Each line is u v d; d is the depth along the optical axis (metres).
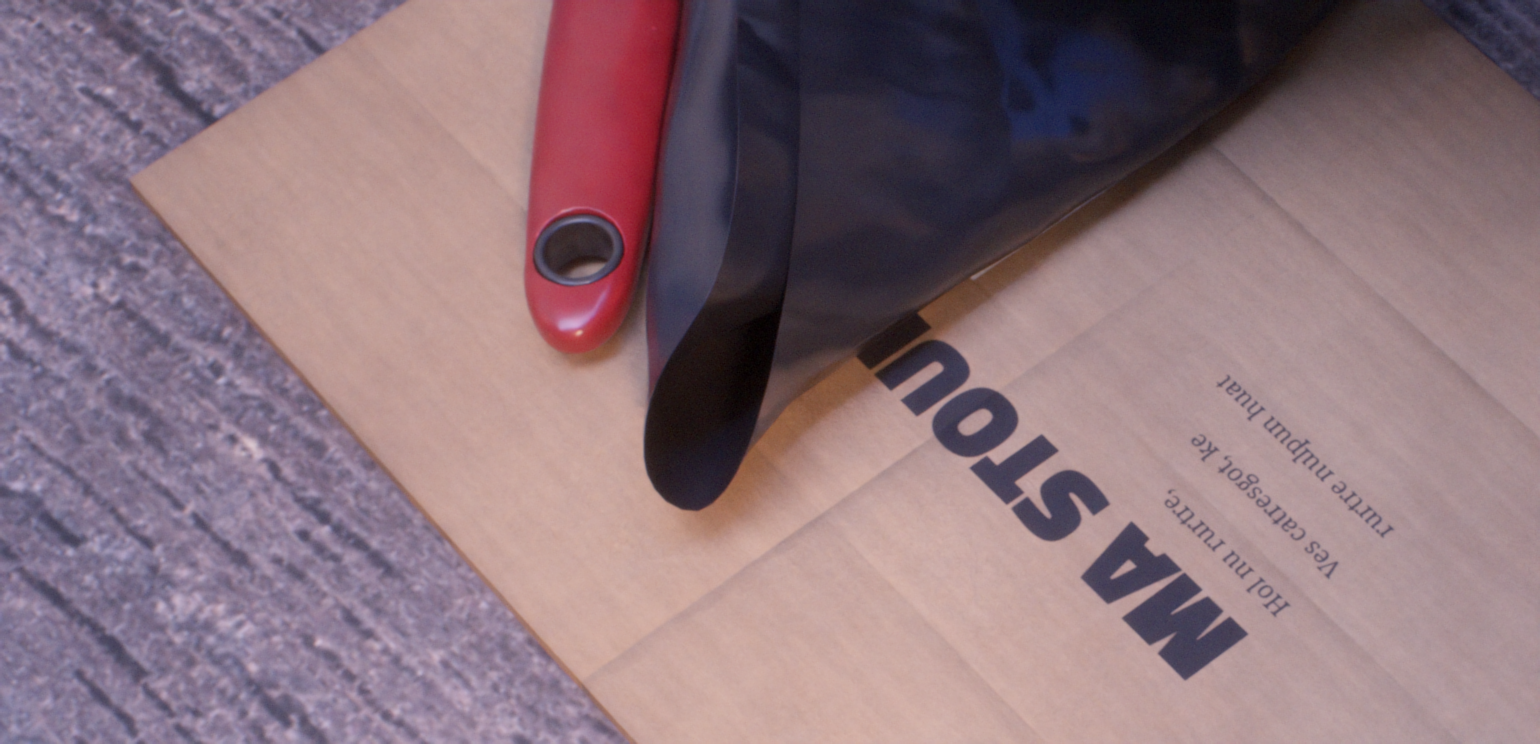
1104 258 0.796
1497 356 0.781
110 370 0.793
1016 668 0.747
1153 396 0.778
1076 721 0.741
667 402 0.773
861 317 0.760
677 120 0.789
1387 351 0.782
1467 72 0.818
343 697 0.752
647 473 0.746
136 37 0.838
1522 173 0.804
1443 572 0.756
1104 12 0.794
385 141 0.816
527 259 0.784
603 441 0.776
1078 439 0.774
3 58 0.837
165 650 0.759
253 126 0.820
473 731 0.748
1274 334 0.785
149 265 0.807
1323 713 0.741
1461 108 0.813
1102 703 0.743
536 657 0.756
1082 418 0.776
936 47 0.775
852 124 0.757
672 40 0.811
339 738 0.748
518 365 0.786
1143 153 0.792
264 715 0.751
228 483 0.778
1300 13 0.809
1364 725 0.739
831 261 0.751
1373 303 0.788
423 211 0.807
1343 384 0.779
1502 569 0.756
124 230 0.811
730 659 0.750
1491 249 0.795
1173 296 0.791
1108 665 0.747
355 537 0.771
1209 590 0.755
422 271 0.799
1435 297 0.789
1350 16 0.826
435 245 0.802
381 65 0.827
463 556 0.766
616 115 0.796
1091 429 0.775
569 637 0.753
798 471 0.771
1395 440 0.772
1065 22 0.790
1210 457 0.771
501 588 0.759
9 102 0.830
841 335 0.759
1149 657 0.748
